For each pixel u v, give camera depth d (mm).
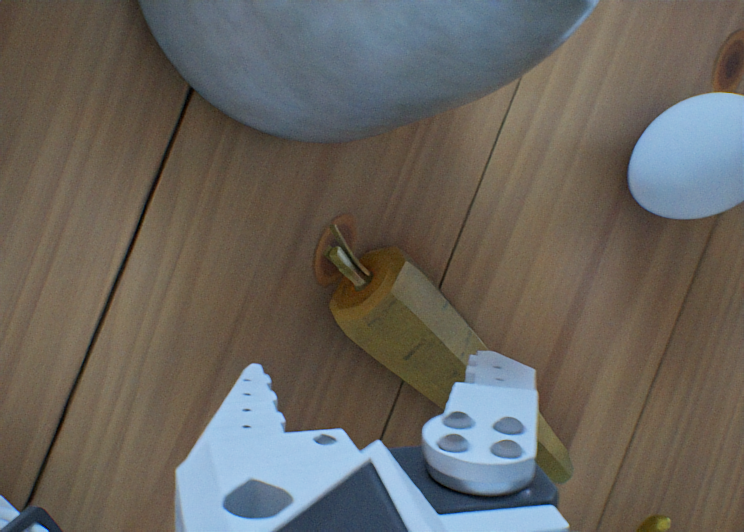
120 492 338
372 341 341
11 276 314
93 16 313
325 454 205
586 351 409
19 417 321
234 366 348
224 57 287
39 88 310
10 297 315
